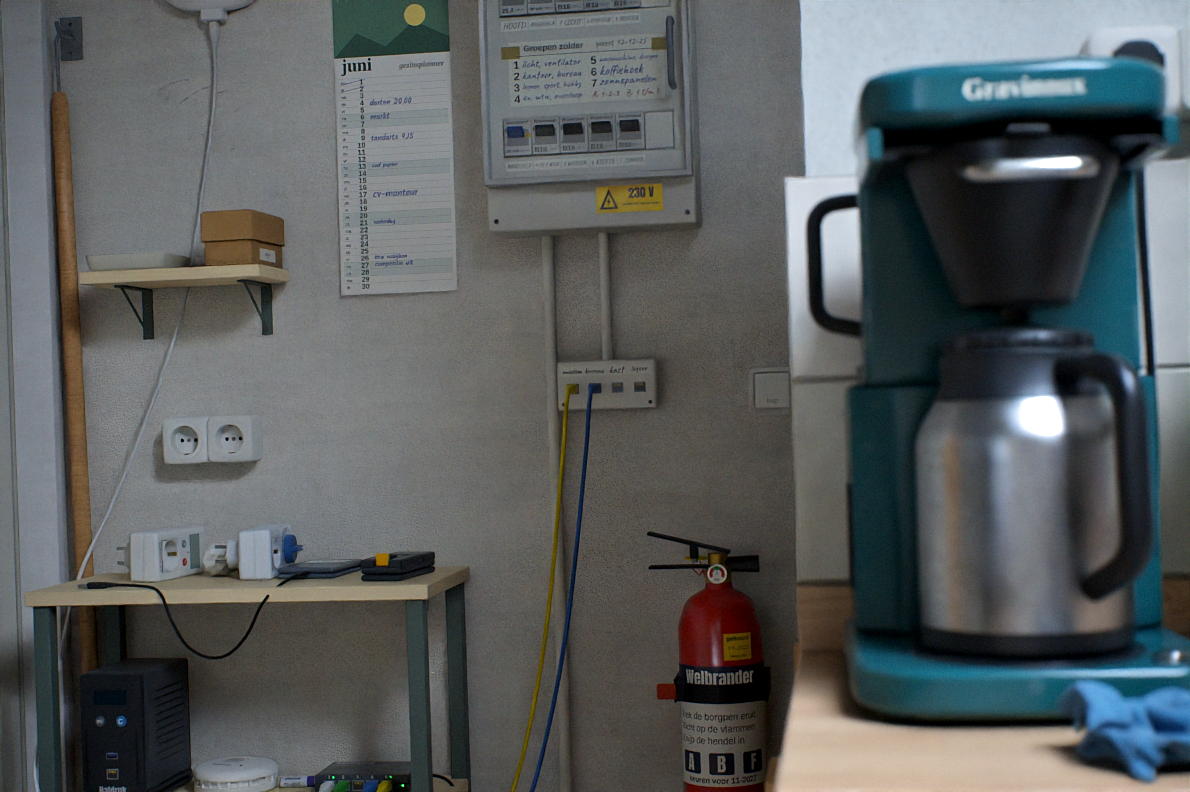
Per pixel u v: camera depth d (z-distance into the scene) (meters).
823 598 1.300
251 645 2.384
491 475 2.335
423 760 2.108
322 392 2.368
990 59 1.301
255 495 2.382
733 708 2.172
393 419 2.354
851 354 1.305
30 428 2.378
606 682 2.313
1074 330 1.020
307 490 2.372
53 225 2.409
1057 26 1.294
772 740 2.282
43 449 2.375
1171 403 1.271
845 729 0.999
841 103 1.317
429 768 2.112
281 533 2.295
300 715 2.374
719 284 2.290
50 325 2.374
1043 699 0.975
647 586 2.305
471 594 2.339
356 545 2.362
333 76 2.364
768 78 2.280
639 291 2.305
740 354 2.287
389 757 2.356
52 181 2.410
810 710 1.063
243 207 2.383
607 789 2.314
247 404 2.383
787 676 2.279
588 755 2.317
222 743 2.390
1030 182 0.994
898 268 1.129
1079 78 0.979
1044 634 0.987
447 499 2.344
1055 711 0.975
